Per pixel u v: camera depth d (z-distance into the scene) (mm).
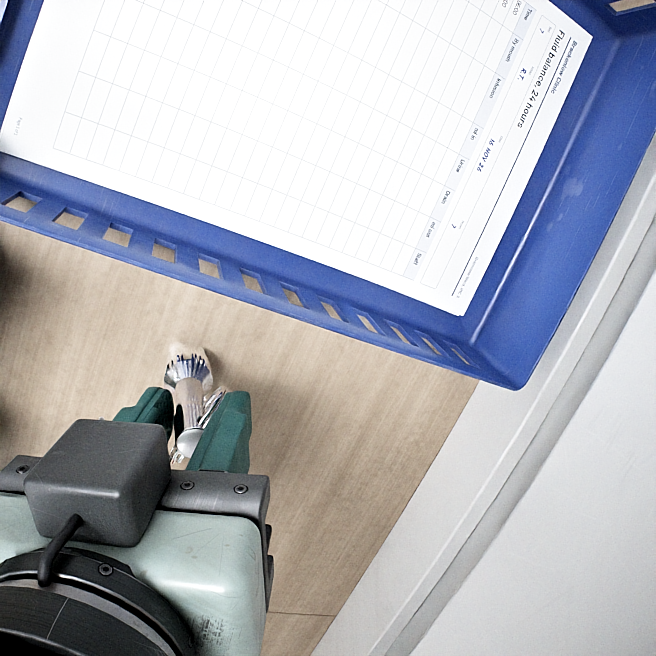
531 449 342
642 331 242
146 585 121
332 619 445
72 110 233
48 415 296
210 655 132
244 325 312
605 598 213
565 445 264
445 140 295
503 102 296
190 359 283
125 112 241
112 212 261
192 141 256
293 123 268
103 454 138
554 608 234
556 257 314
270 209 282
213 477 165
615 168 288
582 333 316
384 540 421
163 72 239
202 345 309
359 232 302
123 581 118
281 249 297
